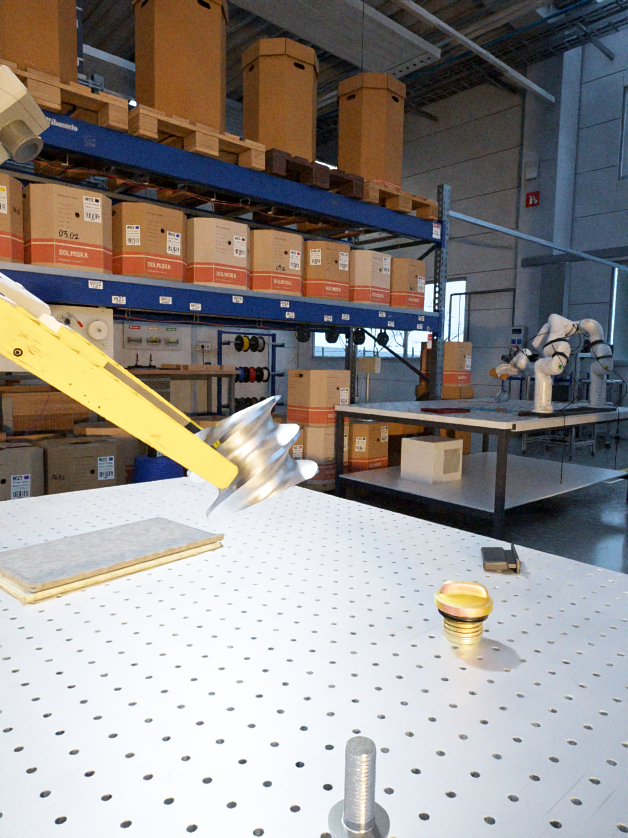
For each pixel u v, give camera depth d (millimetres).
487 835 309
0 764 355
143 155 3067
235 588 634
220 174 3383
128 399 252
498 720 409
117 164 3198
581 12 7223
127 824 315
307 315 3917
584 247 8534
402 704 431
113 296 3022
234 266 3547
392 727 399
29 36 2659
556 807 330
